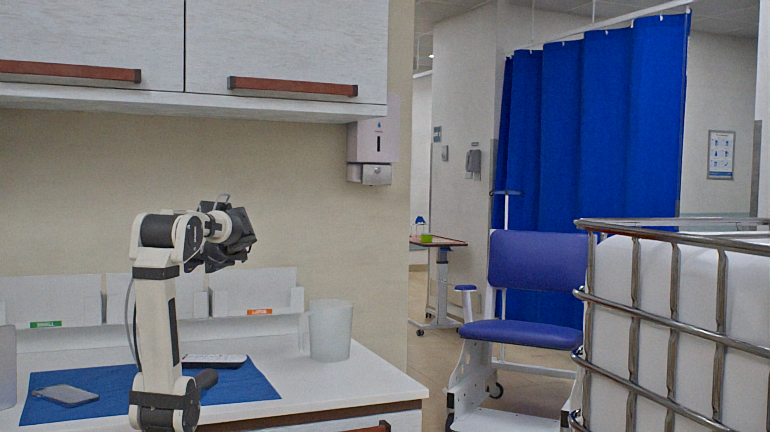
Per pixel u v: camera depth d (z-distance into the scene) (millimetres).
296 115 1774
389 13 2100
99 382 1534
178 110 1695
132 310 1862
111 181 1826
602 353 2129
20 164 1742
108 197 1826
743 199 6795
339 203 2073
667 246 1945
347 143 2052
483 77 5620
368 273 2123
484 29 5604
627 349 2013
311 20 1650
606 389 2109
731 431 1598
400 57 2122
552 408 3985
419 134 9322
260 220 1985
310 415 1459
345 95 1661
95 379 1555
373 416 1510
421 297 7470
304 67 1650
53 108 1713
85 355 1754
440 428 3635
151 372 1075
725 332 1648
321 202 2052
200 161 1911
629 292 2005
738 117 6706
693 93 6468
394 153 2024
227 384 1538
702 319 1741
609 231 2051
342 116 1775
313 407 1435
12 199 1740
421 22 6361
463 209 5927
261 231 1988
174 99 1541
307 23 1647
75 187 1794
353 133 2005
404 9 2118
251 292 1984
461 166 5957
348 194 2083
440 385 4377
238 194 1956
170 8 1526
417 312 6659
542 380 4527
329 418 1476
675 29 3917
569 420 2260
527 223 5186
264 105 1619
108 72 1449
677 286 1795
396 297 2164
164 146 1872
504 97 5451
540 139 5124
